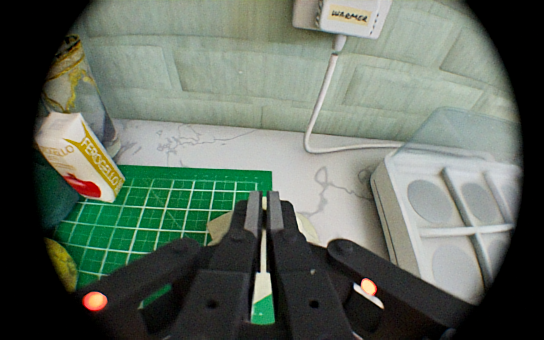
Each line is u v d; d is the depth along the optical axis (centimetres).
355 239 24.0
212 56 25.0
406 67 25.8
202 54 24.8
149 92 29.1
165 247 6.7
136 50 24.0
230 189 26.0
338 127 33.8
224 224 22.6
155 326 5.9
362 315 6.6
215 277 5.1
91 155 18.5
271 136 32.7
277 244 7.2
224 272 5.4
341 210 26.1
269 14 21.6
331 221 25.1
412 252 18.6
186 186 25.6
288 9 21.0
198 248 6.8
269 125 33.6
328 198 27.0
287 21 22.0
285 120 32.7
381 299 5.5
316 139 33.3
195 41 23.8
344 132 34.6
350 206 26.6
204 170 27.3
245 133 32.5
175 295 6.6
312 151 30.0
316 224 24.7
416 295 5.2
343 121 32.8
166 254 6.4
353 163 31.1
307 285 5.0
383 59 25.2
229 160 29.0
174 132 31.2
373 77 26.9
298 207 25.8
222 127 32.8
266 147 31.2
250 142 31.5
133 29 22.0
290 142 32.4
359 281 6.0
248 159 29.5
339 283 6.7
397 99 29.4
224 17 21.6
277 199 10.5
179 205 24.0
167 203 24.0
